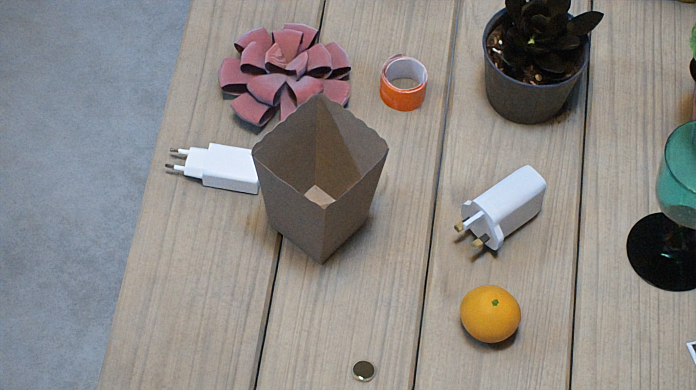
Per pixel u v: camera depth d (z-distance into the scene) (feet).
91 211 7.469
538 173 4.475
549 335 4.391
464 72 4.890
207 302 4.397
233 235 4.523
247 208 4.576
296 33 4.770
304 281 4.450
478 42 4.959
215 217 4.553
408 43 4.944
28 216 7.437
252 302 4.404
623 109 4.840
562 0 4.637
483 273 4.492
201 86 4.812
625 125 4.807
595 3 5.079
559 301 4.453
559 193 4.657
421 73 4.803
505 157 4.719
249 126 4.738
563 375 4.324
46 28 8.066
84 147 7.670
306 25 4.864
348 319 4.389
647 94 4.877
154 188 4.599
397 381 4.290
